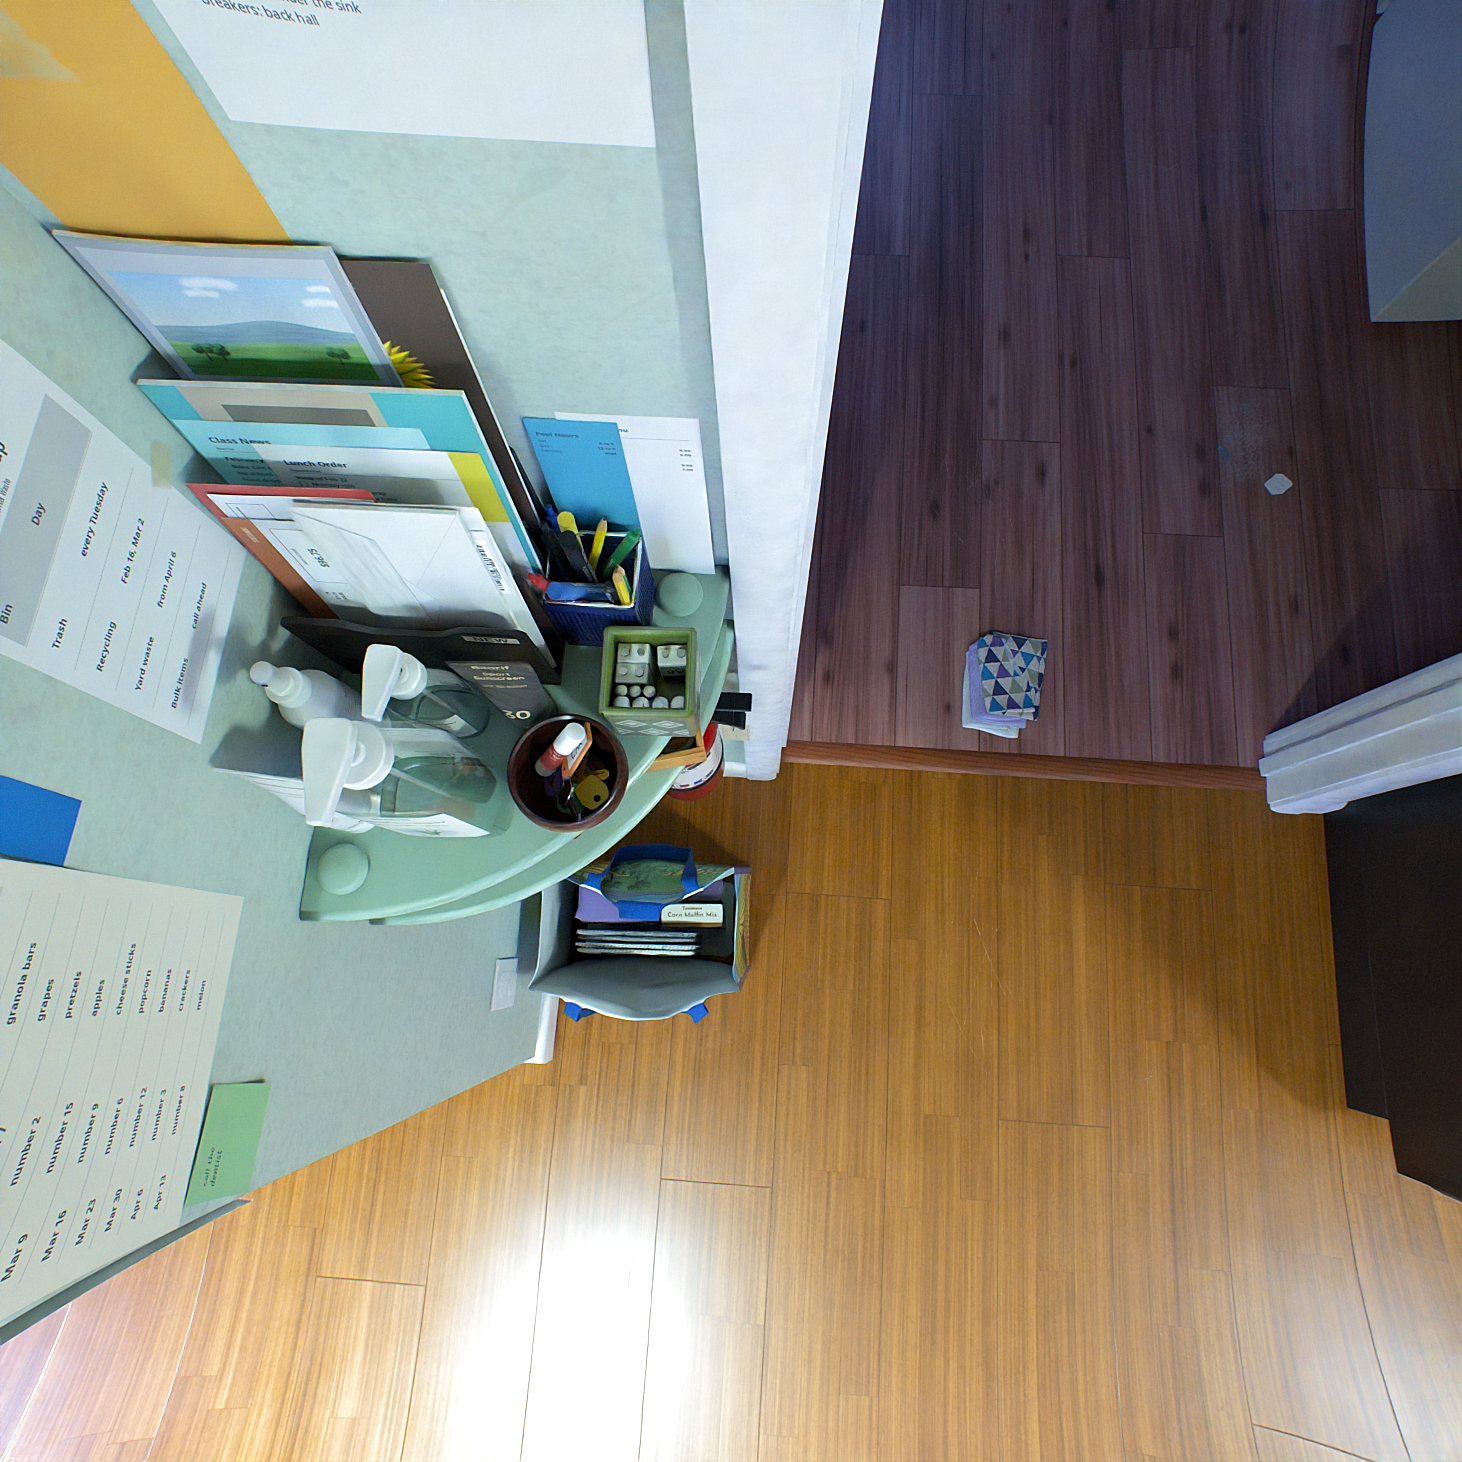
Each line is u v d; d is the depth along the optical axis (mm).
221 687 638
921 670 1843
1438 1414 1538
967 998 1694
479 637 682
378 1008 934
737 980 1414
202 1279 1619
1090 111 2151
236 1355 1591
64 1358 1604
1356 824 1649
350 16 349
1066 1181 1617
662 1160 1644
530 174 416
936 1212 1612
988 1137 1638
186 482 586
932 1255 1596
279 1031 742
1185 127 2133
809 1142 1644
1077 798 1774
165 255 469
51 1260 522
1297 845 1742
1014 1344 1560
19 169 442
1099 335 2010
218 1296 1612
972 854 1754
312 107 388
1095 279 2043
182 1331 1602
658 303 495
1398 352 1980
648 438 625
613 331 521
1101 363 1993
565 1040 1696
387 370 543
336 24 353
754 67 339
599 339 528
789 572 800
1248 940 1704
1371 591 1856
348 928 856
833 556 1906
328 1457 1553
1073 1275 1582
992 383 1989
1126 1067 1659
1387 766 1418
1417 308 1923
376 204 439
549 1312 1591
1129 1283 1577
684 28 344
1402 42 2024
